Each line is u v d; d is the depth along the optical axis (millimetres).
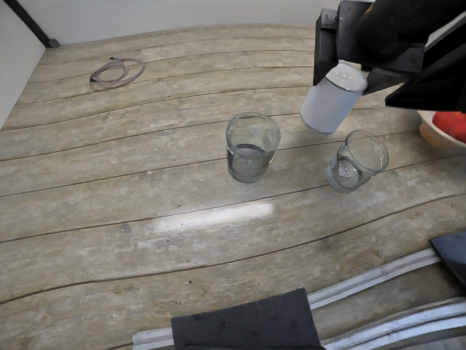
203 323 244
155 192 359
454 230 344
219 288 290
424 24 146
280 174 388
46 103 461
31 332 247
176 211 345
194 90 489
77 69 534
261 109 467
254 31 664
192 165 389
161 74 519
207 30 653
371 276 282
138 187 362
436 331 268
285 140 427
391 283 295
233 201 359
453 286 297
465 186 396
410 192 382
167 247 316
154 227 330
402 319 255
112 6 548
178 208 348
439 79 189
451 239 309
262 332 240
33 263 285
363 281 282
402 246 326
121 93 481
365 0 677
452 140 357
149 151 400
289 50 610
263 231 336
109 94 479
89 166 377
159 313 267
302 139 431
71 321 253
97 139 410
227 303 280
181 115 448
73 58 563
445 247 302
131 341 246
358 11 198
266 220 345
